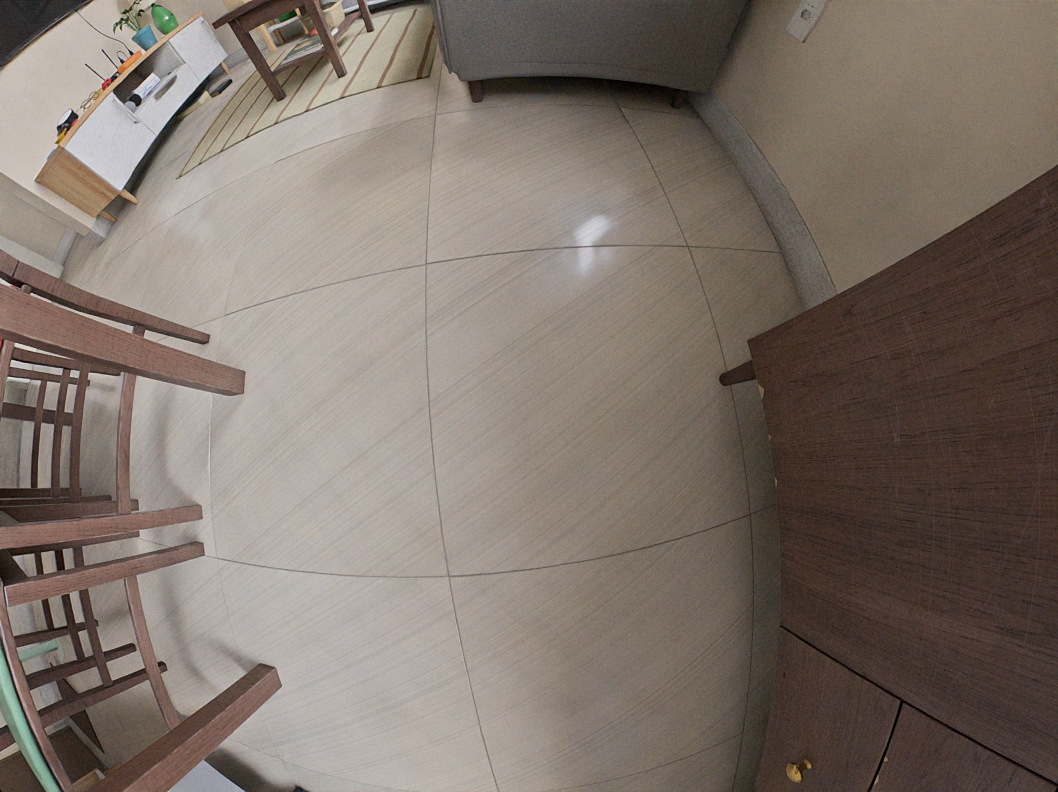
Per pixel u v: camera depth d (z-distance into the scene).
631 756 0.336
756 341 0.352
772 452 0.335
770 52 0.373
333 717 0.338
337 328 0.515
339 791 0.275
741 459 0.476
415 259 0.549
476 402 0.490
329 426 0.475
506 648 0.400
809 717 0.173
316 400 0.484
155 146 0.763
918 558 0.118
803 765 0.136
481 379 0.498
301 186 0.605
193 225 0.592
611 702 0.373
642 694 0.376
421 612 0.410
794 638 0.247
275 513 0.434
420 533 0.442
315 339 0.509
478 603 0.418
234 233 0.575
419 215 0.574
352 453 0.466
